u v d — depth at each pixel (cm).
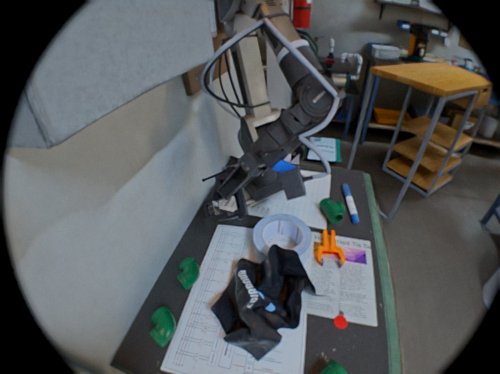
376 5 209.3
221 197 40.0
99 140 26.8
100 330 29.3
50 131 11.6
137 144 33.8
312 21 236.2
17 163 17.2
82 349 25.7
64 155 22.4
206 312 37.2
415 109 238.7
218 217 39.5
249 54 43.6
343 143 255.7
